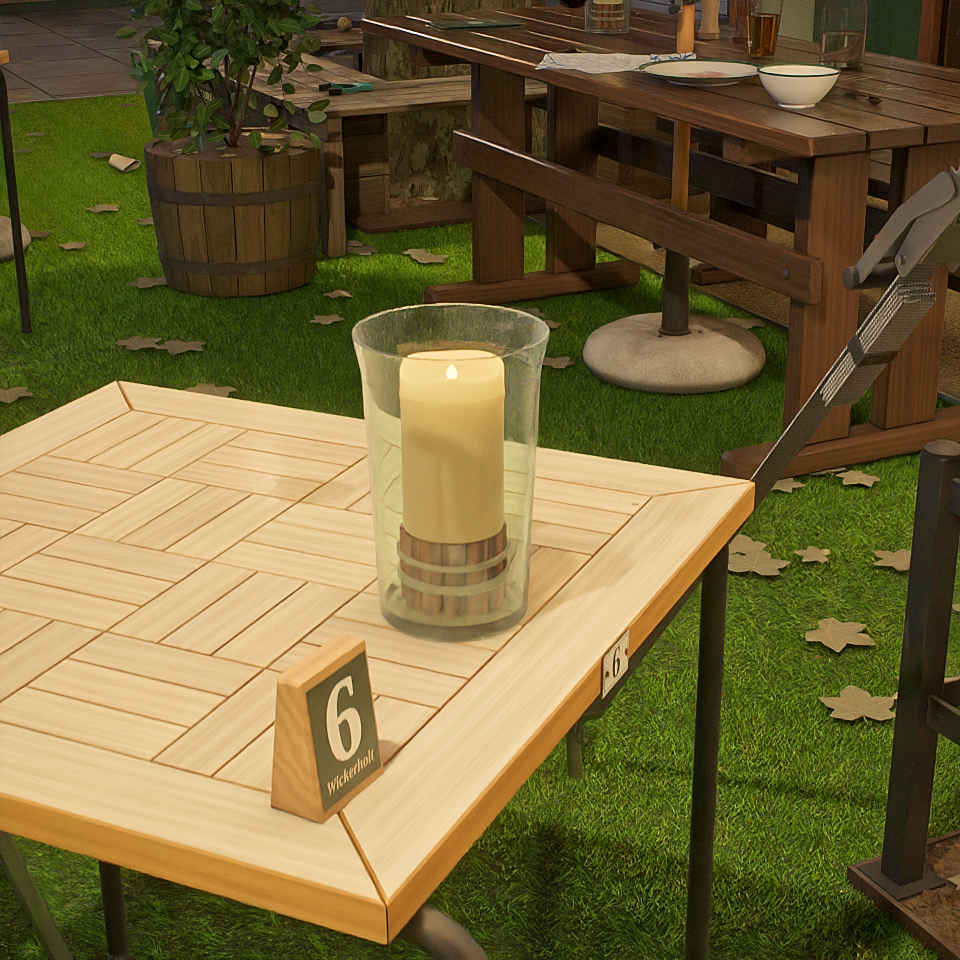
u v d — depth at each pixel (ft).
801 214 11.093
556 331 14.997
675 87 11.517
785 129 10.052
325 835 3.358
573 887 7.370
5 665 4.024
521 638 4.139
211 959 6.919
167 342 14.593
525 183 14.205
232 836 3.356
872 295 15.921
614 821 7.843
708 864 5.735
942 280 11.705
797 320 11.327
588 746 8.437
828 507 11.283
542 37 13.942
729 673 9.159
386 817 3.416
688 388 13.272
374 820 3.406
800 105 10.750
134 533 4.744
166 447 5.369
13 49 31.949
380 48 19.626
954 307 15.536
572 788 8.079
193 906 7.257
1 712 3.818
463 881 7.415
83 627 4.207
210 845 3.328
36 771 3.584
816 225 11.064
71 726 3.759
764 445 11.655
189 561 4.568
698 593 10.079
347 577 4.469
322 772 3.379
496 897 7.306
